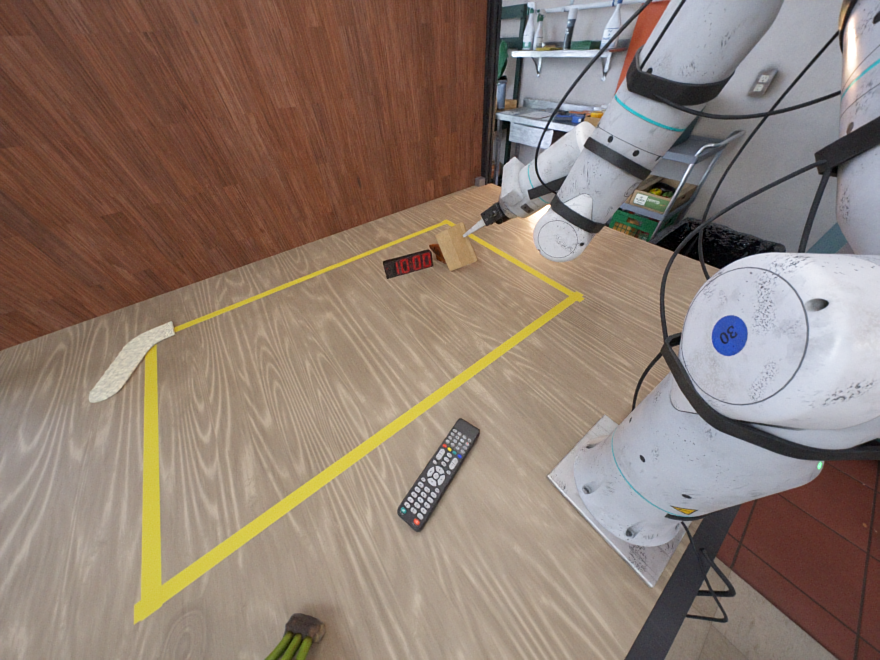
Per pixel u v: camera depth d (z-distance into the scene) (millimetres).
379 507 456
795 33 1424
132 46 613
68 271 738
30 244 676
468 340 699
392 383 620
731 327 197
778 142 1627
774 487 228
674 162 2035
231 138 788
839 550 1028
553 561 400
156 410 597
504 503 452
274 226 975
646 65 323
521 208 622
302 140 889
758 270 182
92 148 654
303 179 950
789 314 160
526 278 866
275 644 356
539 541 417
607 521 410
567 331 706
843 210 214
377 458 510
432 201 1307
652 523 366
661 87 316
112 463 523
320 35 783
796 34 1423
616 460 366
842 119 221
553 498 454
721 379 202
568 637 350
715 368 208
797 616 919
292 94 815
